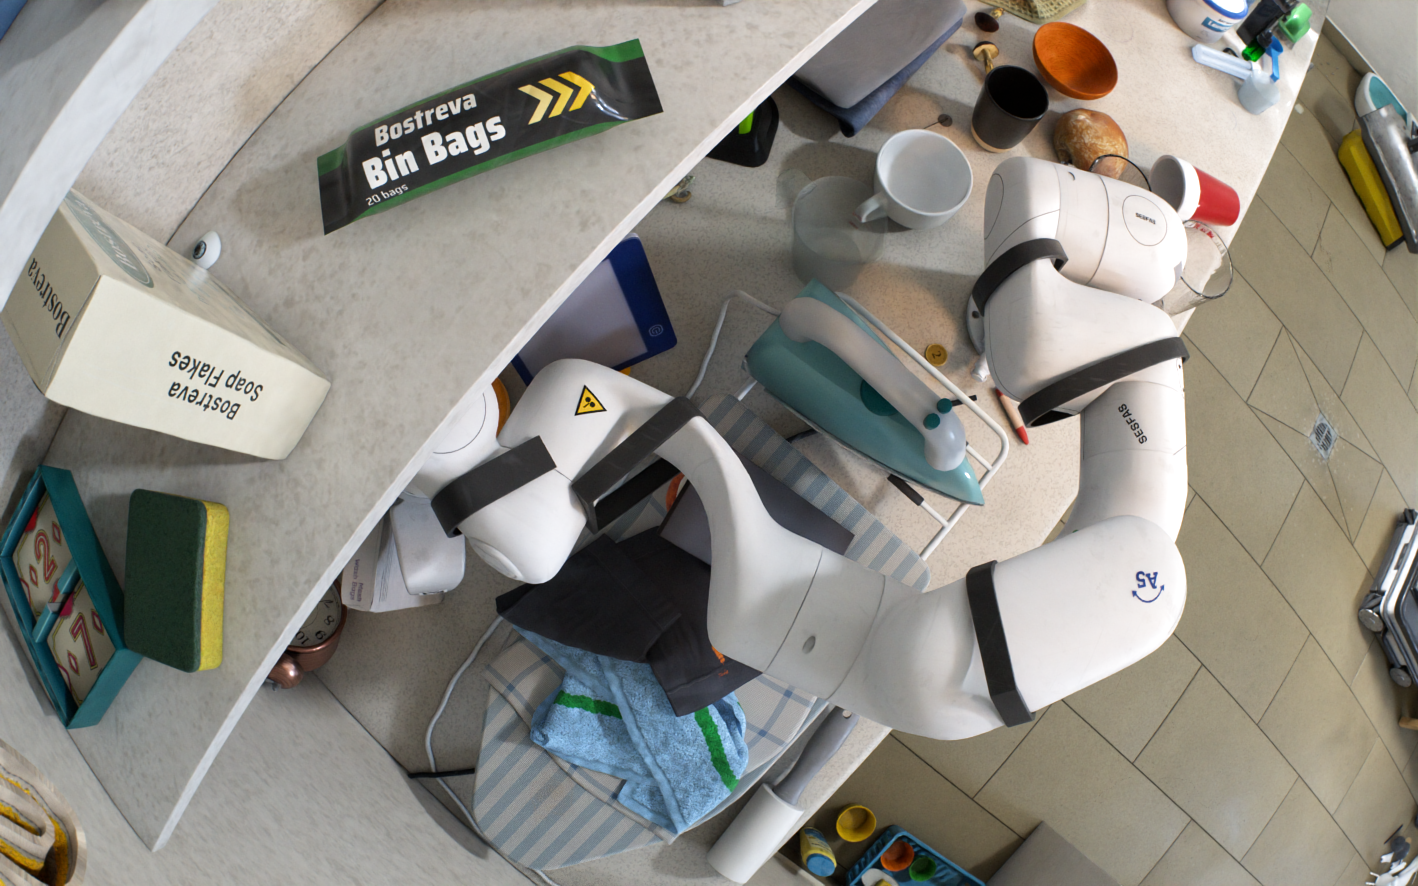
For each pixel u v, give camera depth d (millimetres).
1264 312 1764
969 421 829
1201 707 1654
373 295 395
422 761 793
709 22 411
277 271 398
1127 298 524
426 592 601
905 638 394
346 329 393
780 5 413
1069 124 820
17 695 335
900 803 1646
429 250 397
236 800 503
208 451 387
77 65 92
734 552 457
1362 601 1651
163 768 366
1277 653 1663
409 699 801
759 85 406
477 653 803
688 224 855
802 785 756
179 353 255
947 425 626
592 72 357
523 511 455
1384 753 1610
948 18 814
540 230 398
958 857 1628
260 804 527
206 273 373
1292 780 1619
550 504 463
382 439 387
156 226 385
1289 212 1799
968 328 835
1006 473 823
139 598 346
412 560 562
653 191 400
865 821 1638
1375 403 1734
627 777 705
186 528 350
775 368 699
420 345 392
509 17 414
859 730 795
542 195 400
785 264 849
